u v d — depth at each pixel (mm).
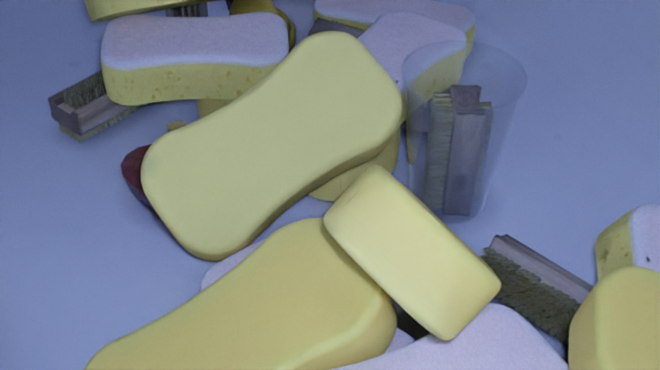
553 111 787
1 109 774
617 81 763
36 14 898
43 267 632
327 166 604
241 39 724
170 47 713
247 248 603
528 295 588
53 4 914
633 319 458
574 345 475
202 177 596
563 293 583
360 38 730
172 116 780
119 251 651
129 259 645
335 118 610
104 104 738
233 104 609
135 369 505
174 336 511
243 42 721
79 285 622
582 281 593
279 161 602
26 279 619
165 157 598
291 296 504
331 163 604
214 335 503
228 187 596
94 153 737
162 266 641
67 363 567
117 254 648
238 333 500
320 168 603
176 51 708
